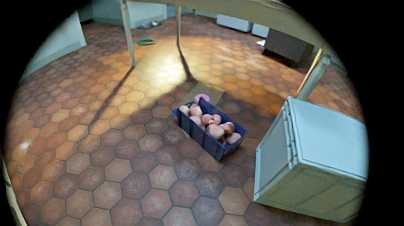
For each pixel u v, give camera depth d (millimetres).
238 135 963
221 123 1074
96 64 1708
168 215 804
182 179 921
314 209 759
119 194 857
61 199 821
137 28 2501
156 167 961
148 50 1927
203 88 1451
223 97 1384
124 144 1054
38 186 854
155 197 855
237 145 1007
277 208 837
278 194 738
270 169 767
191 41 2147
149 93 1384
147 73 1583
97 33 2406
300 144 543
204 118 1065
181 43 2089
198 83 1496
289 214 818
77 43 1973
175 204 837
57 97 1348
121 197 848
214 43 2137
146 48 1965
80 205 810
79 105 1279
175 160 994
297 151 533
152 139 1086
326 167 496
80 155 992
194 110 1047
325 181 560
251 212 824
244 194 881
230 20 2483
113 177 914
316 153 529
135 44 2050
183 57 1821
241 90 1461
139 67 1657
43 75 1612
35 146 1022
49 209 784
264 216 812
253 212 824
